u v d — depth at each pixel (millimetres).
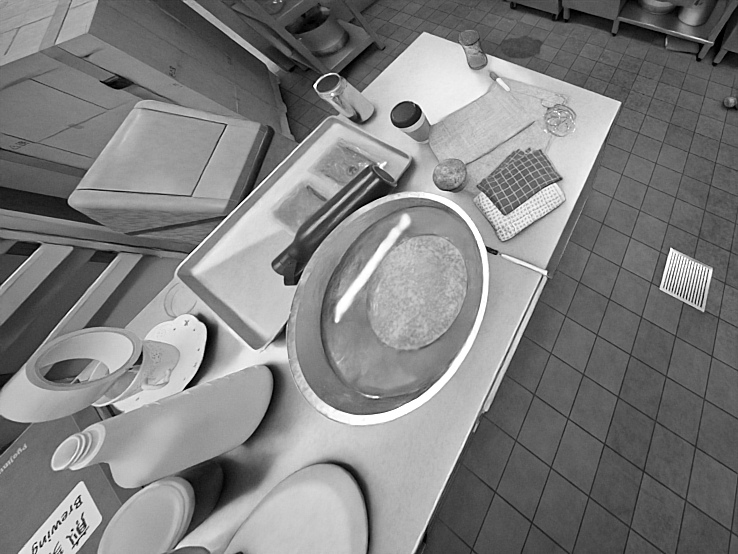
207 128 863
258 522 330
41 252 752
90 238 886
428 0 2379
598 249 1311
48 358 346
